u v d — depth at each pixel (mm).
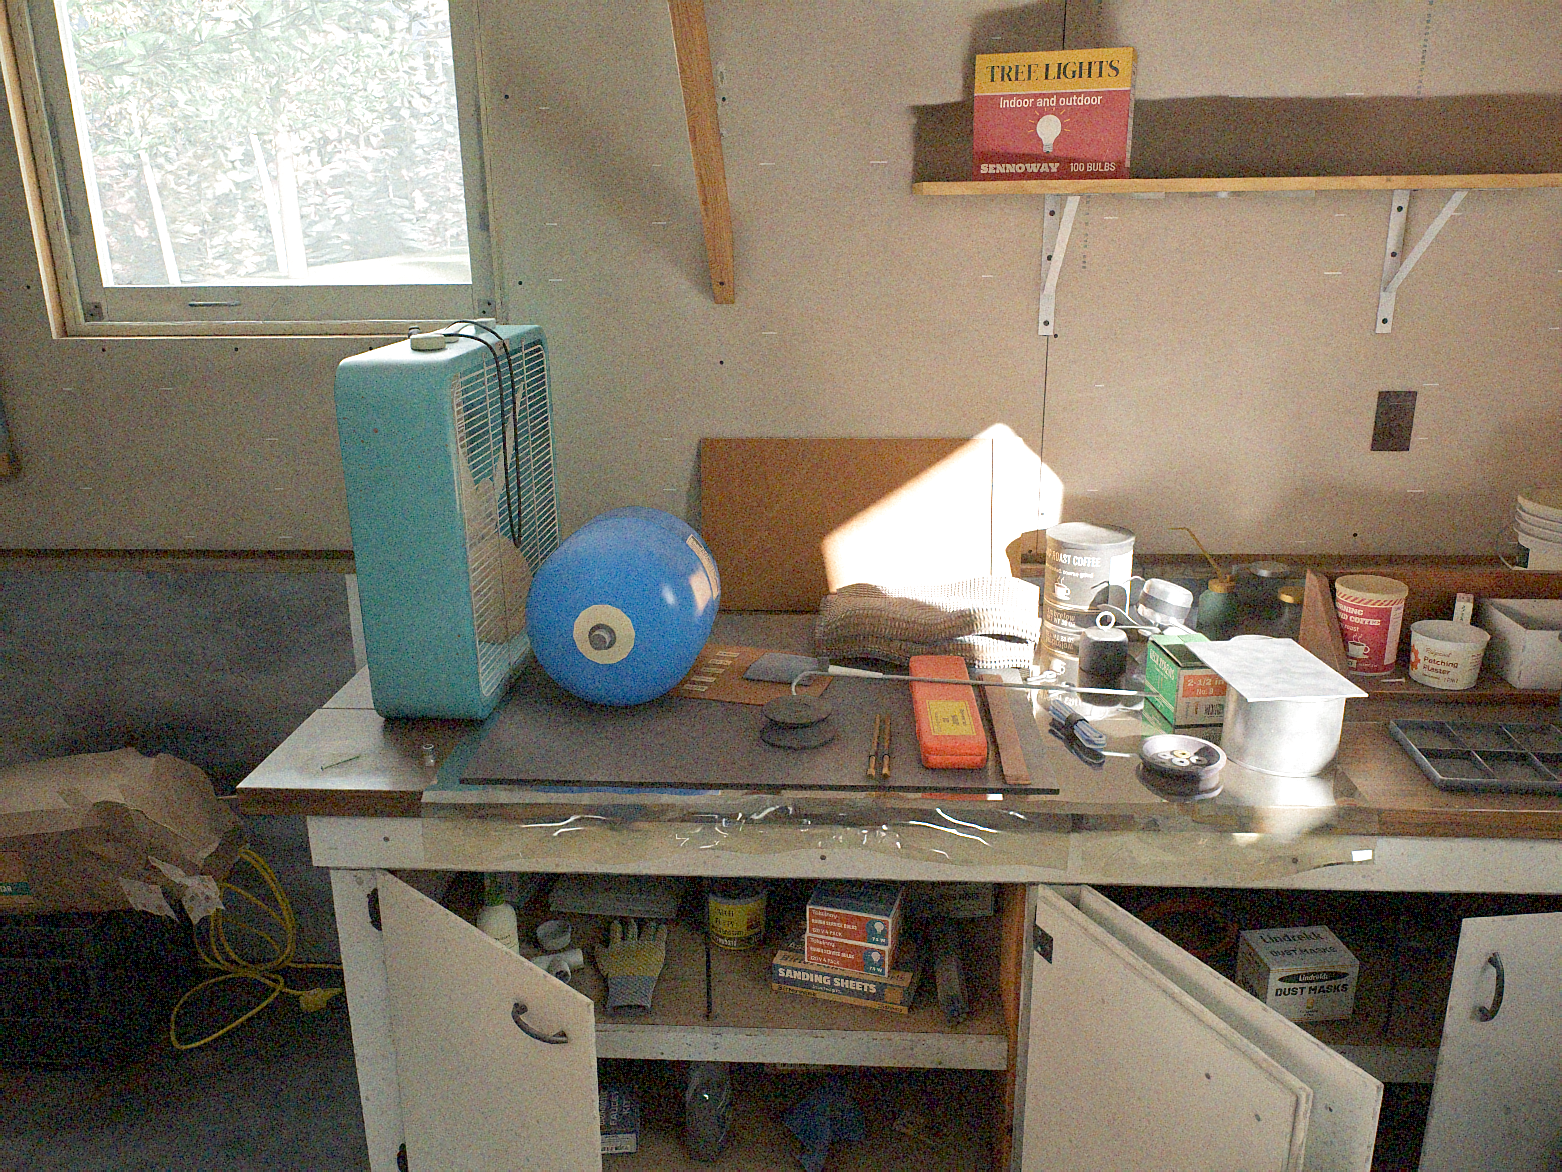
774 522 2424
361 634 2571
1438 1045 1831
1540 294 2254
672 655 1881
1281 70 2168
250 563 2536
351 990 1868
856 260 2311
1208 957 2007
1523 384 2304
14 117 2336
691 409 2416
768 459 2419
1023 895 1771
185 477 2523
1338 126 2190
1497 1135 1740
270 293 2460
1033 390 2364
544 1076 1598
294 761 1808
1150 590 2141
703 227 2158
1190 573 2420
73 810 2348
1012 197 2260
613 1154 2057
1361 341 2299
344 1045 2555
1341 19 2138
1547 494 2251
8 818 2352
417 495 1794
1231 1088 1414
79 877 2370
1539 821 1624
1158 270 2283
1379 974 1998
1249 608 2411
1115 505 2421
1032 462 2406
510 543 2157
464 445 2466
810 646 2220
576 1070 1542
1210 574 2418
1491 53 2140
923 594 2271
